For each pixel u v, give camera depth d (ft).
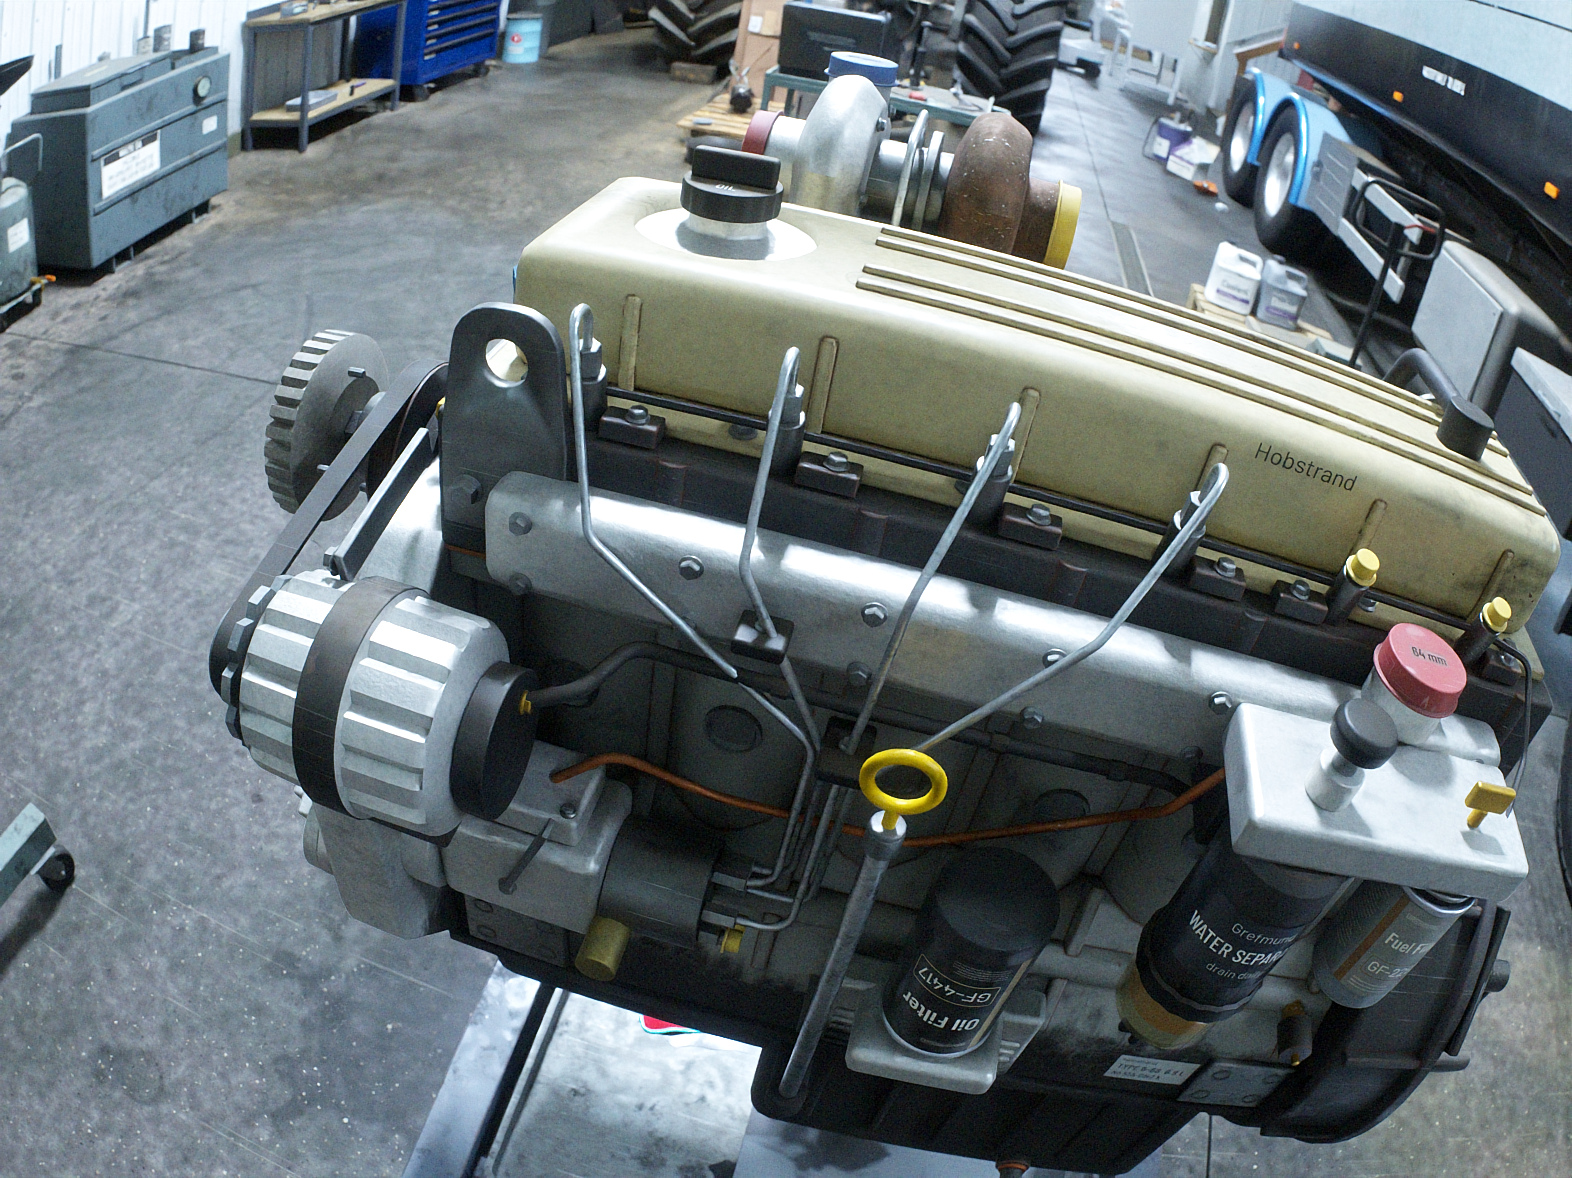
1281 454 1.987
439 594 2.411
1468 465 2.074
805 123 2.709
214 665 2.055
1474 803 1.703
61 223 11.018
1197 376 2.052
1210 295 14.974
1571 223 8.106
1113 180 22.427
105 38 11.497
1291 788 1.777
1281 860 1.753
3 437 8.616
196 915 5.277
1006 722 2.507
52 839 4.859
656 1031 4.943
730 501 2.141
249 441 9.143
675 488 2.139
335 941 5.421
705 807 2.763
